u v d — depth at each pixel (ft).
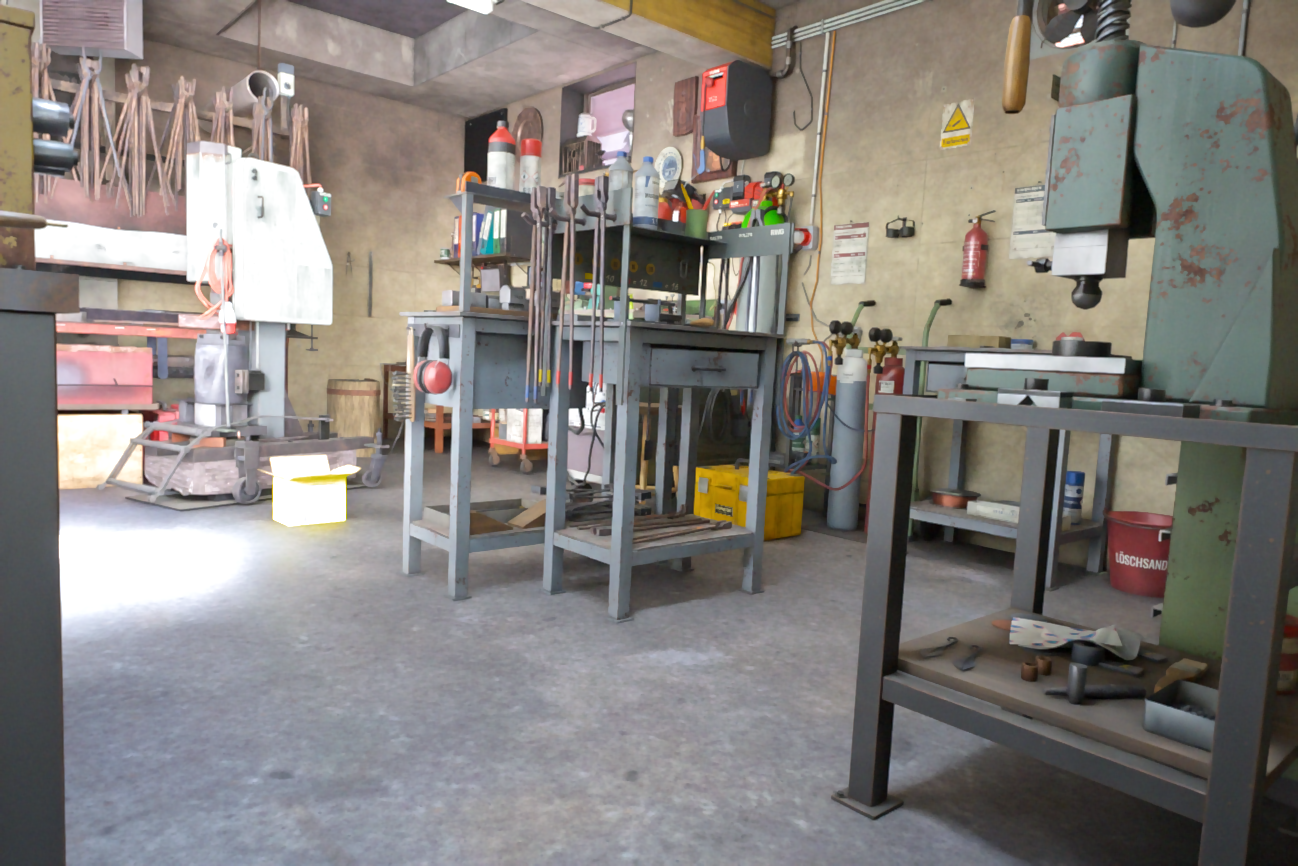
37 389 3.288
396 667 6.615
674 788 4.969
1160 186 4.302
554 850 4.292
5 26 3.860
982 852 4.465
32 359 3.268
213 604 7.937
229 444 12.880
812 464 13.873
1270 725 3.486
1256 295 3.928
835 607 8.853
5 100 3.887
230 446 12.733
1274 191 3.950
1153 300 4.340
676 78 16.922
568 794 4.843
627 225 7.583
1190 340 4.221
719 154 14.927
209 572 8.998
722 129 14.351
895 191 13.282
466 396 8.311
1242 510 3.433
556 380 8.139
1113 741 3.985
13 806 3.379
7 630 3.306
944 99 12.622
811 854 4.369
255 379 13.139
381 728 5.555
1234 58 4.054
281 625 7.450
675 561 10.119
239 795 4.660
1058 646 5.029
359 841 4.286
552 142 20.168
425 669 6.604
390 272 22.123
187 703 5.786
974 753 5.620
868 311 13.711
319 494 11.636
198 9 16.303
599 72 18.757
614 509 7.984
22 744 3.377
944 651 4.995
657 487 10.226
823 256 14.349
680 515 9.724
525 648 7.179
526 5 15.342
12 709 3.343
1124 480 10.898
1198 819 3.595
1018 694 4.381
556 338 8.617
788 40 14.547
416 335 8.892
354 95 21.048
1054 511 9.947
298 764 5.031
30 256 4.007
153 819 4.390
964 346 11.902
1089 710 4.217
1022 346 11.504
